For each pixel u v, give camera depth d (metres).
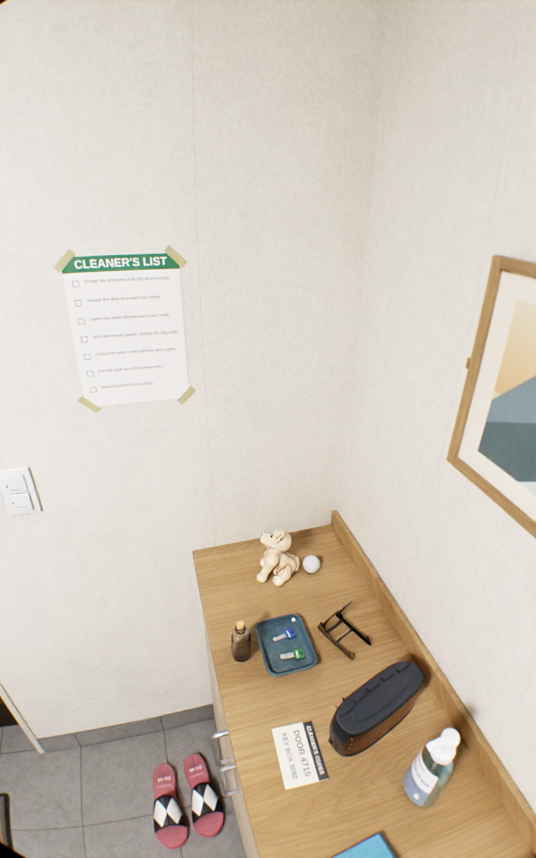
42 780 1.278
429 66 0.615
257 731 0.728
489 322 0.576
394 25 0.673
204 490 1.052
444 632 0.775
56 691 1.238
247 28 0.647
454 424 0.692
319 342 0.960
